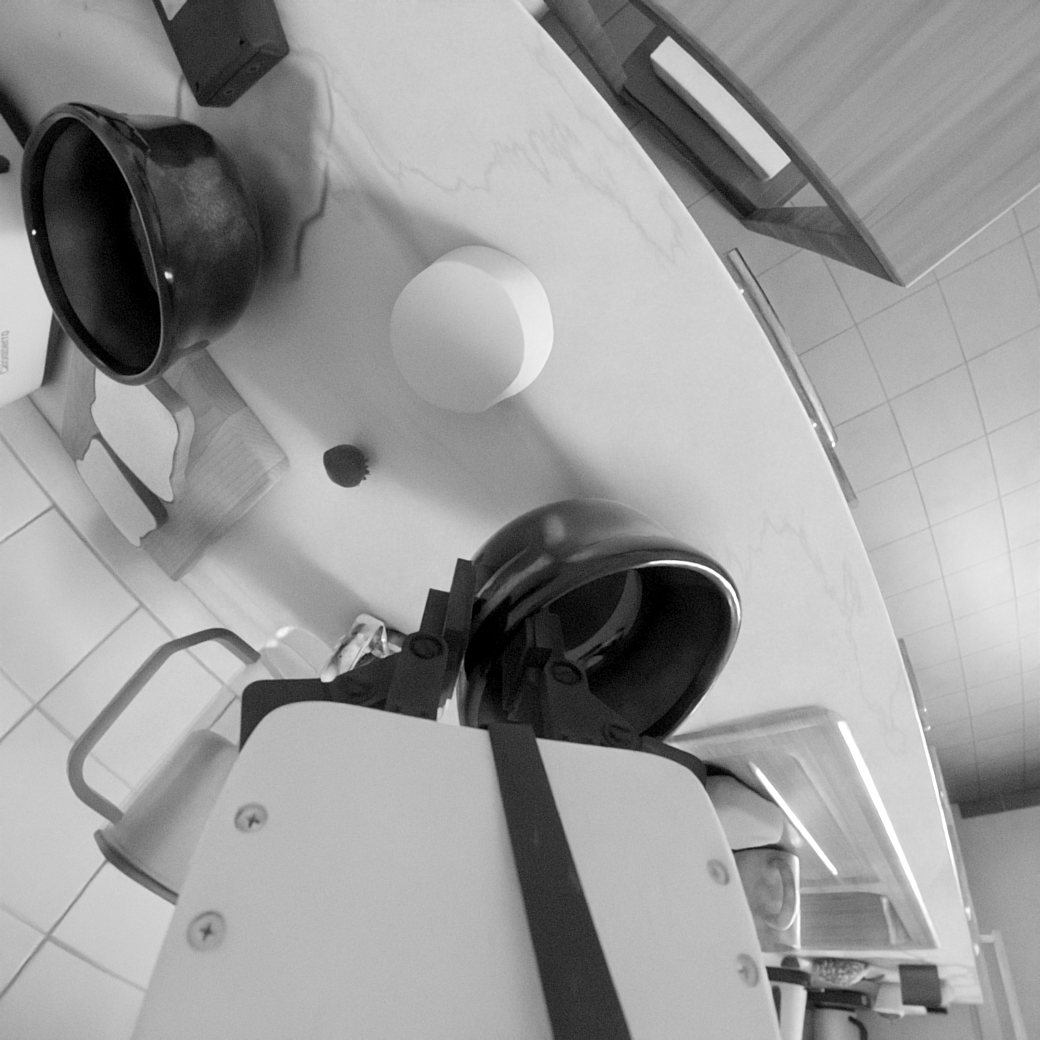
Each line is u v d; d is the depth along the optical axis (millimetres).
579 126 139
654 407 192
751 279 229
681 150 678
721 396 180
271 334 235
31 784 295
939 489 948
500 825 70
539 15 678
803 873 425
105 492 358
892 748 259
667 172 807
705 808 85
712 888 67
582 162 146
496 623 143
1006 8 108
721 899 65
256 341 241
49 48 162
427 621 137
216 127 171
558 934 51
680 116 635
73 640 373
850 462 1006
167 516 354
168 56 154
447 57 135
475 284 162
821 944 592
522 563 160
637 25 655
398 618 345
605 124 136
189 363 244
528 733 93
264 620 440
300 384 248
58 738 329
